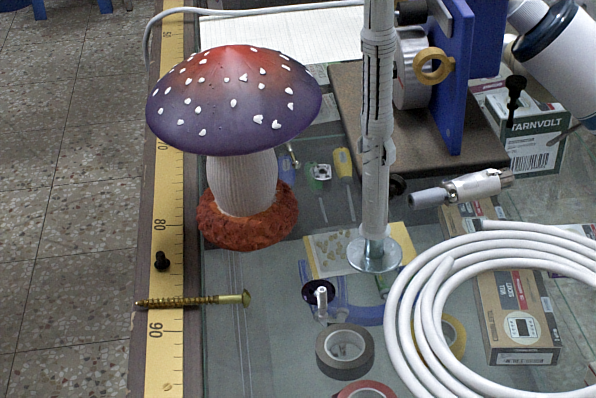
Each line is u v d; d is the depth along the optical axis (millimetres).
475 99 628
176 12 786
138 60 2661
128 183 2109
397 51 585
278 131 441
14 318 1734
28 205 2054
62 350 1653
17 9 3031
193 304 482
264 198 508
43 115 2408
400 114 616
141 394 430
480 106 621
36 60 2697
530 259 488
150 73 717
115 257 1877
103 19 2931
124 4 3029
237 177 490
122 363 1617
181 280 496
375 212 463
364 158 442
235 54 452
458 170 563
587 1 758
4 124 2378
